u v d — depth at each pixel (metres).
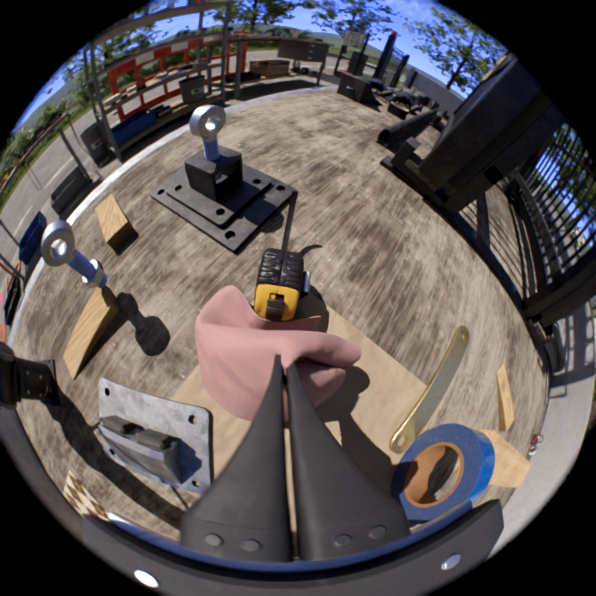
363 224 0.305
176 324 0.220
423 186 0.343
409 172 0.341
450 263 0.315
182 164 0.304
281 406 0.074
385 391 0.227
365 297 0.264
